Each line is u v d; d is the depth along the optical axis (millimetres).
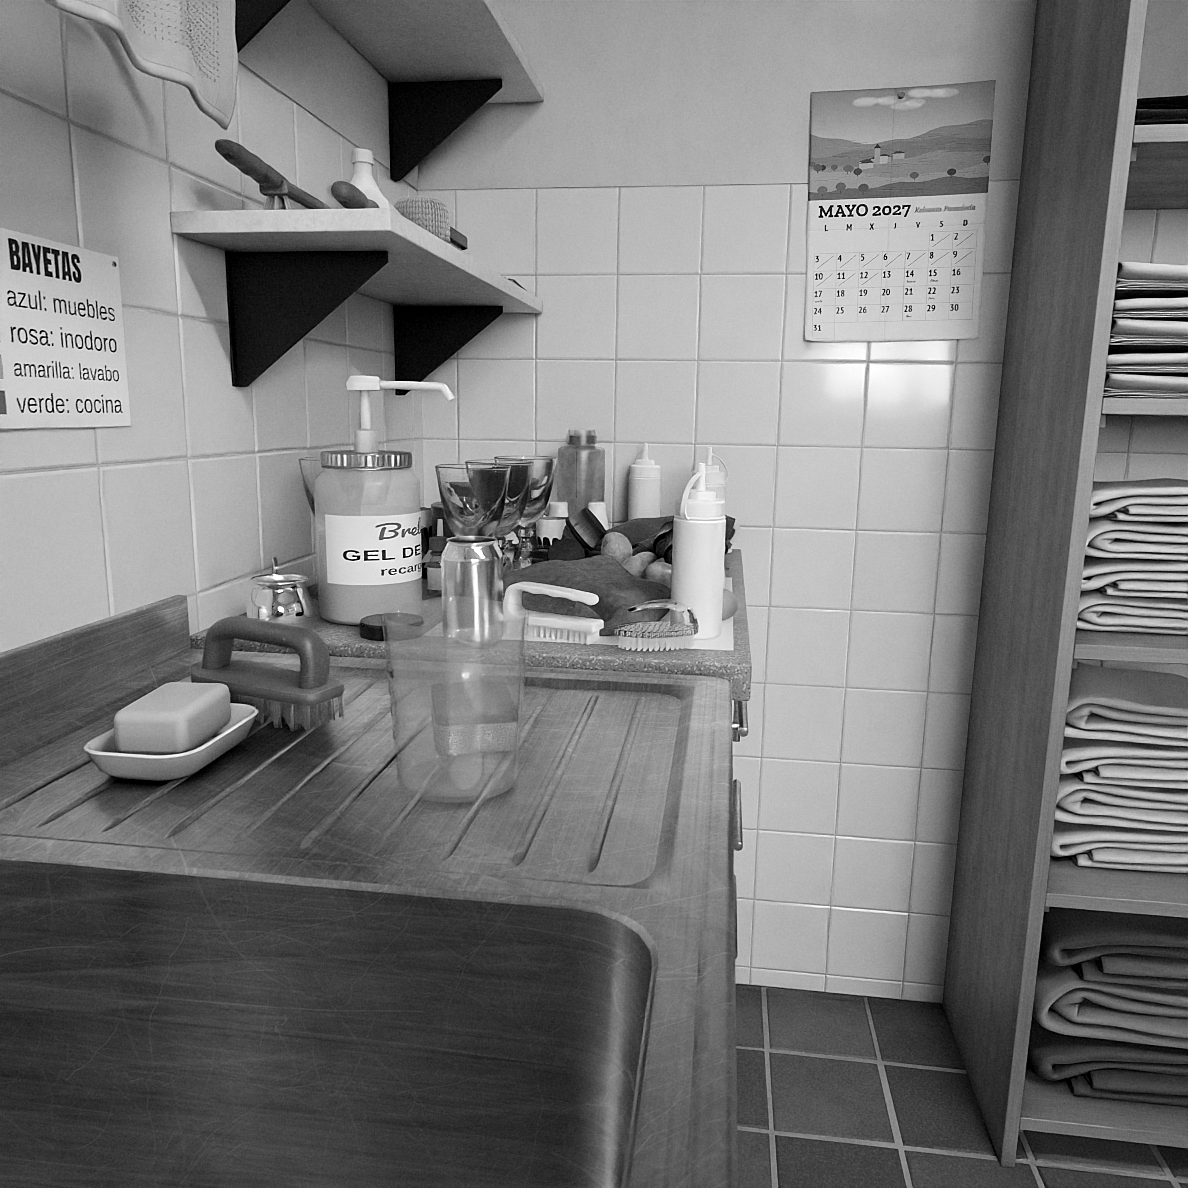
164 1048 561
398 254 1099
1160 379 1309
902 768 1819
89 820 618
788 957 1924
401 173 1604
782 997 1911
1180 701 1464
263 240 1020
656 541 1422
